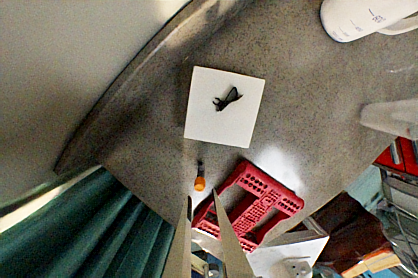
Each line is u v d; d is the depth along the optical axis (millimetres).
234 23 182
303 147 235
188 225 130
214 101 176
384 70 190
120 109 172
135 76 137
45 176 162
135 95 173
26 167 114
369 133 226
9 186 109
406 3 99
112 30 86
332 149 236
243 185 221
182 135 230
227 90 172
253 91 172
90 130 152
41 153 122
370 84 199
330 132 226
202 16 128
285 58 195
